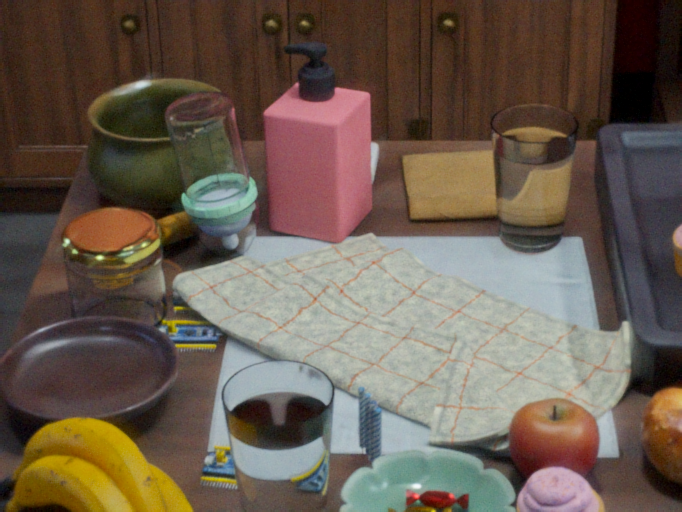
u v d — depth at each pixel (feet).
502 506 4.062
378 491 4.155
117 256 4.673
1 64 9.766
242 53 9.682
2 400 4.598
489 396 4.435
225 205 5.051
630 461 4.299
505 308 4.901
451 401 4.442
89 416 4.327
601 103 9.709
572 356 4.681
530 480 3.973
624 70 10.971
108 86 9.830
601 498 4.176
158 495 3.943
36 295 5.058
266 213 5.453
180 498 4.045
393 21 9.512
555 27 9.508
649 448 4.181
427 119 9.818
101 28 9.645
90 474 3.899
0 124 9.966
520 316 4.862
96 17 9.612
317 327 4.814
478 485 4.150
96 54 9.730
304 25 9.452
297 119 5.102
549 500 3.910
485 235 5.297
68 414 4.423
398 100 9.761
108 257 4.670
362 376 4.575
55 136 10.015
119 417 4.347
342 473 4.287
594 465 4.289
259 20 9.548
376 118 9.853
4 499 4.232
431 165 5.652
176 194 5.332
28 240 10.081
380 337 4.763
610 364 4.625
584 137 9.825
